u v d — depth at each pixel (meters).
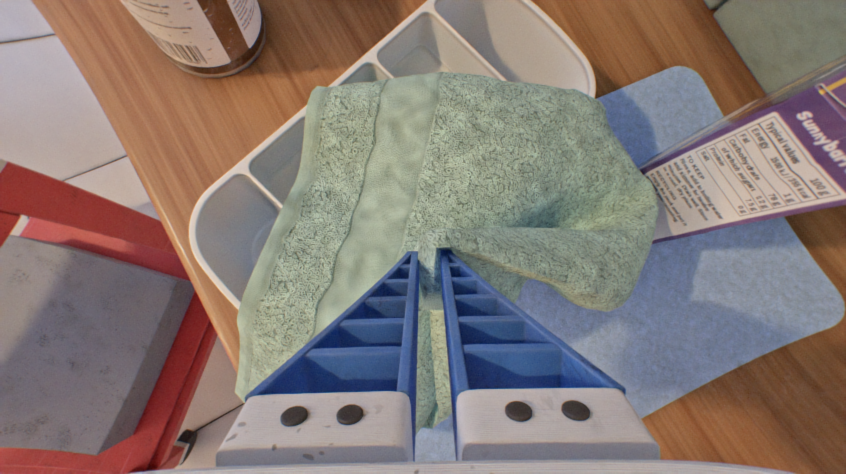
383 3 0.346
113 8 0.321
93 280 0.812
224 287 0.205
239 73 0.323
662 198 0.258
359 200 0.213
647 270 0.331
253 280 0.197
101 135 1.169
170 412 0.882
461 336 0.107
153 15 0.255
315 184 0.218
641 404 0.314
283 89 0.325
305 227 0.209
